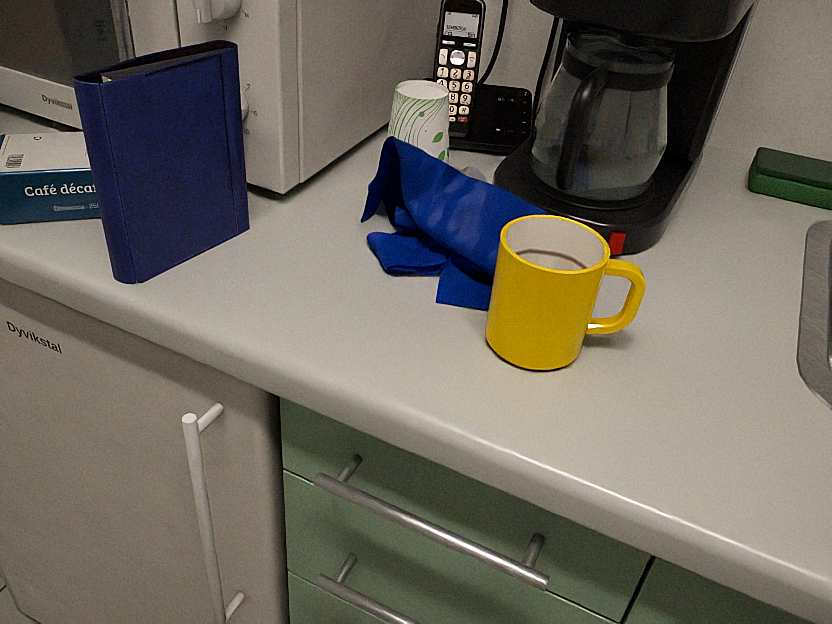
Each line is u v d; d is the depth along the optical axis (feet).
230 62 1.910
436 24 2.989
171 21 2.169
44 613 3.900
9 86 2.649
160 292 1.956
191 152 1.928
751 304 2.132
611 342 1.936
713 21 1.873
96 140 1.720
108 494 2.752
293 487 2.215
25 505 3.192
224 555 2.589
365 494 1.870
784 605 1.456
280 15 2.010
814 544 1.462
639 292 1.758
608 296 2.107
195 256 2.102
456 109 2.785
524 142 2.618
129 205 1.838
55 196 2.143
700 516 1.496
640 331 1.985
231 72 1.927
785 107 2.856
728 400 1.788
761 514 1.512
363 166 2.652
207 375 2.046
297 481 2.188
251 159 2.315
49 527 3.203
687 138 2.507
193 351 1.901
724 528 1.476
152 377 2.180
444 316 1.969
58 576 3.489
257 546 2.445
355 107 2.580
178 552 2.747
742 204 2.647
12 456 2.969
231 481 2.296
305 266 2.108
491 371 1.805
